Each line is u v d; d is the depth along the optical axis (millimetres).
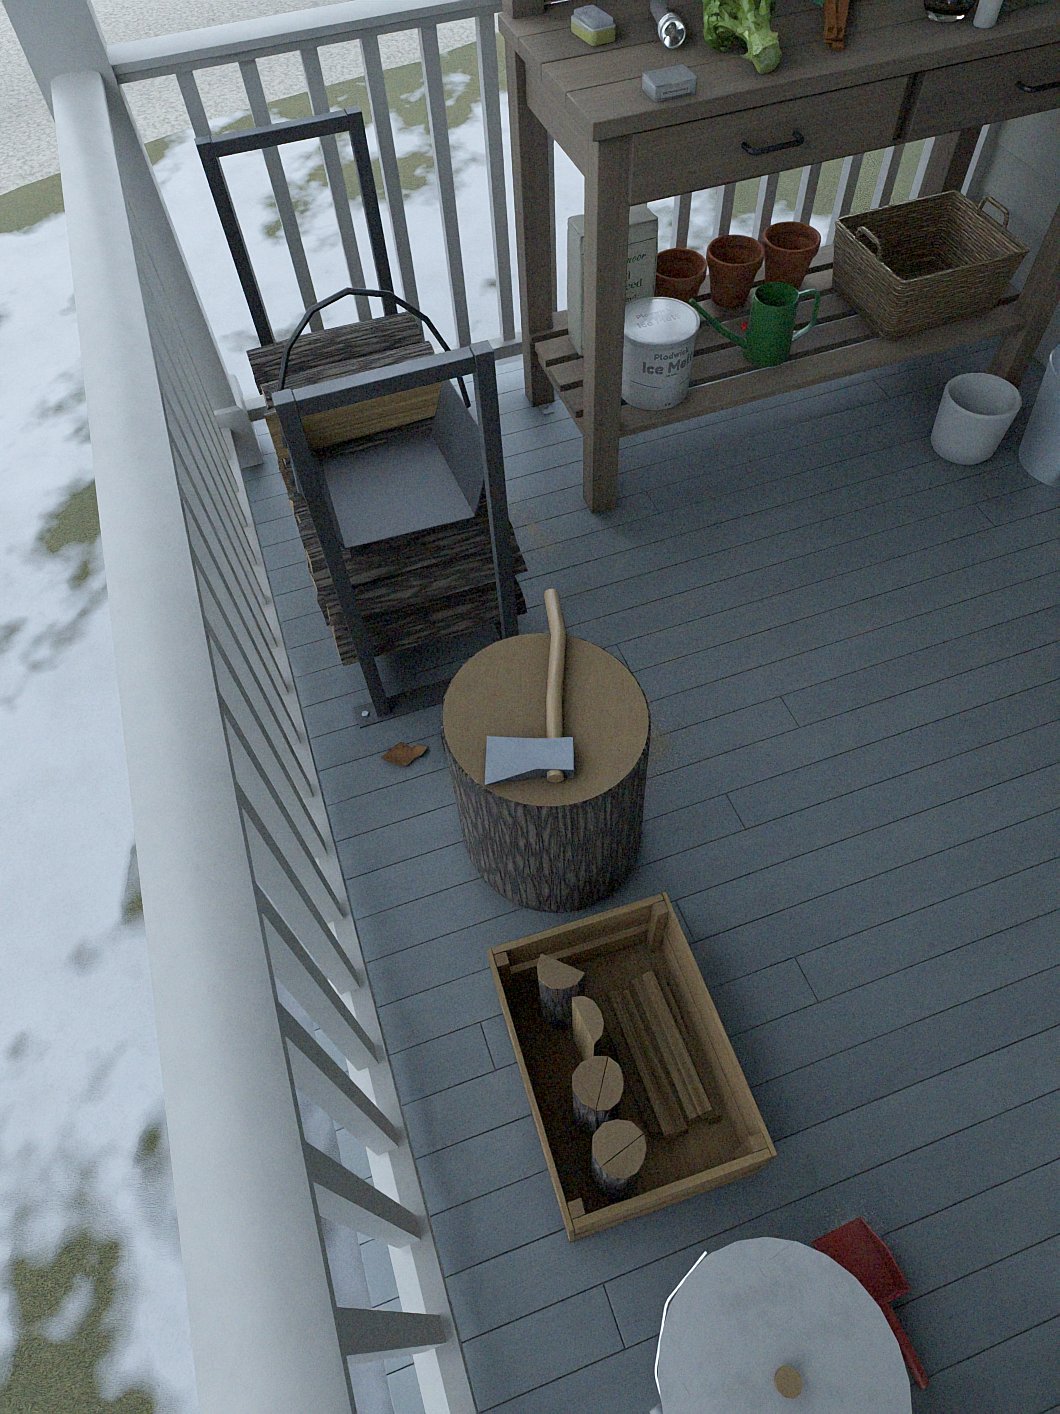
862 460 2271
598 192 1579
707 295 2330
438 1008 1552
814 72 1533
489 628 2018
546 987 1340
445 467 1795
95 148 1447
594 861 1486
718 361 2165
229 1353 550
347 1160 1425
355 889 1681
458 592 1816
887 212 2225
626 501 2225
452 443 1776
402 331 2045
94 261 1255
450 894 1668
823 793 1752
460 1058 1505
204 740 802
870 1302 1075
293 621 2053
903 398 2398
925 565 2068
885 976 1553
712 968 1571
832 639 1960
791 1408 1016
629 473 2280
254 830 984
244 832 766
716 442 2332
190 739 803
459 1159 1420
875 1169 1388
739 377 2128
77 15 1557
